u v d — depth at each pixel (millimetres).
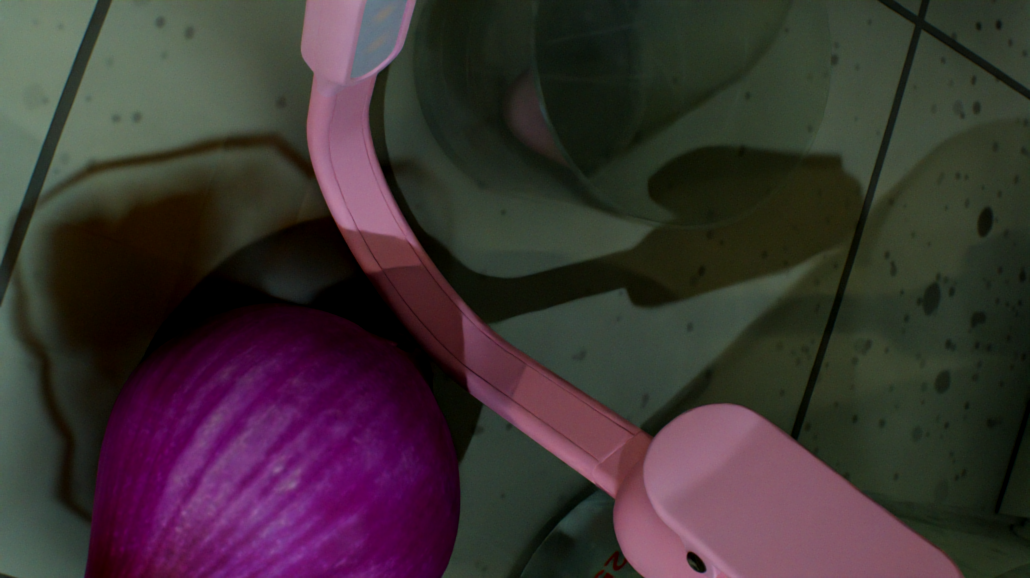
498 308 292
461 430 290
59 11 242
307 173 268
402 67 276
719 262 318
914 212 347
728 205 318
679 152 310
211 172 259
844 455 344
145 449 218
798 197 328
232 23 258
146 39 251
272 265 266
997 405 370
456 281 286
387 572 221
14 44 239
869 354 344
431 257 283
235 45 259
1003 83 360
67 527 252
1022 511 364
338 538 214
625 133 303
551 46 292
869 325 343
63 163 246
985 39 355
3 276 242
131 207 252
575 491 306
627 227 305
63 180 246
